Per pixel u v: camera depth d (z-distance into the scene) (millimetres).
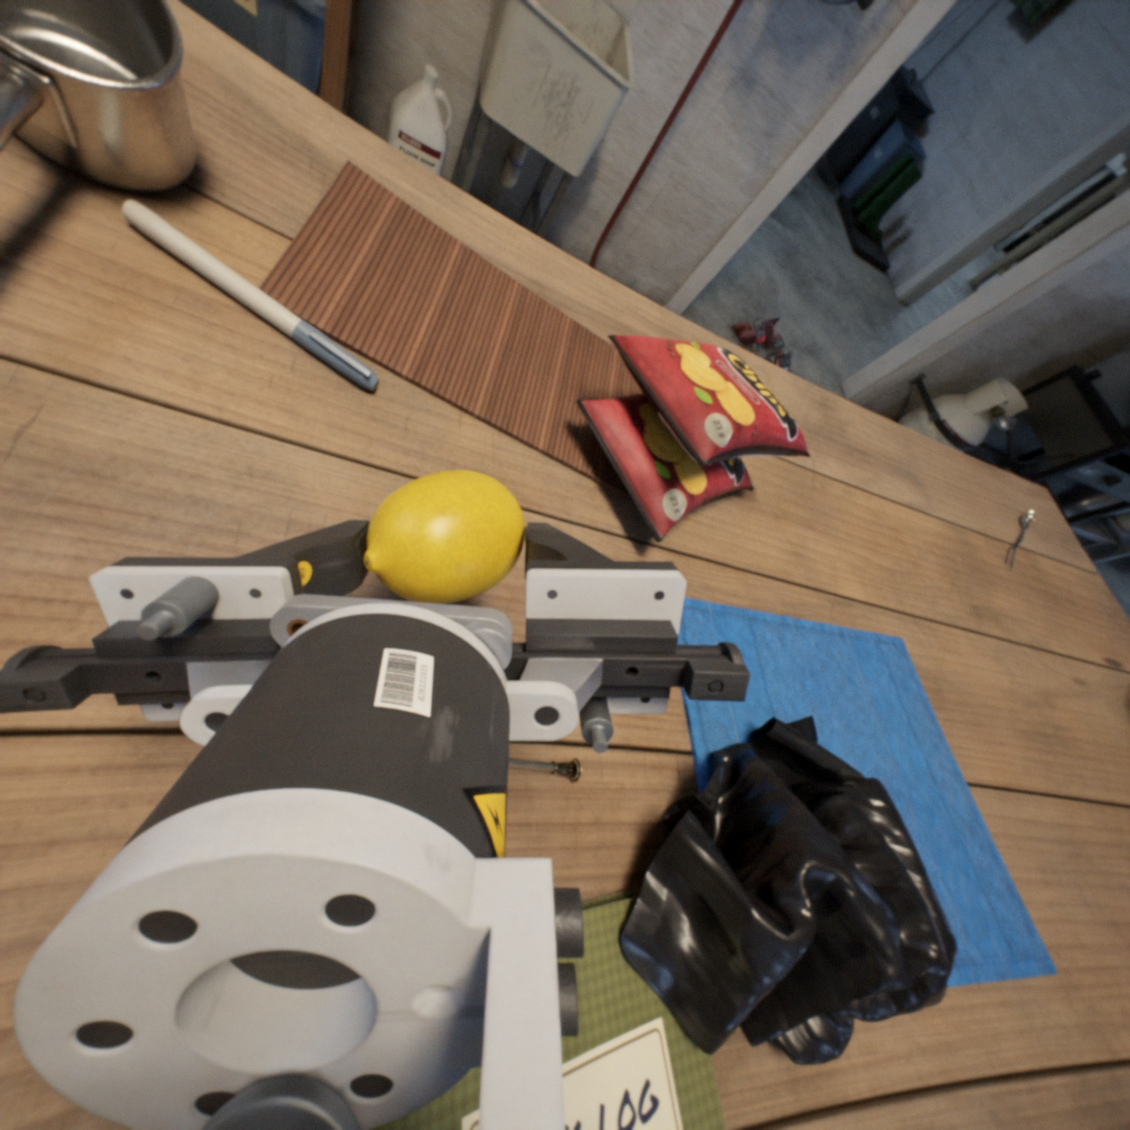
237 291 293
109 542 226
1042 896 437
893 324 3739
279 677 90
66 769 195
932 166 4065
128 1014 69
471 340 377
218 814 64
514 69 1396
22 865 183
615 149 1822
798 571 472
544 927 65
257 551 167
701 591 398
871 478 619
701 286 2247
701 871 248
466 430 346
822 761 326
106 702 205
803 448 416
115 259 278
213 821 63
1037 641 630
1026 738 528
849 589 499
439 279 386
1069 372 2614
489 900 68
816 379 2823
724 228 2055
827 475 573
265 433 278
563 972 78
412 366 340
